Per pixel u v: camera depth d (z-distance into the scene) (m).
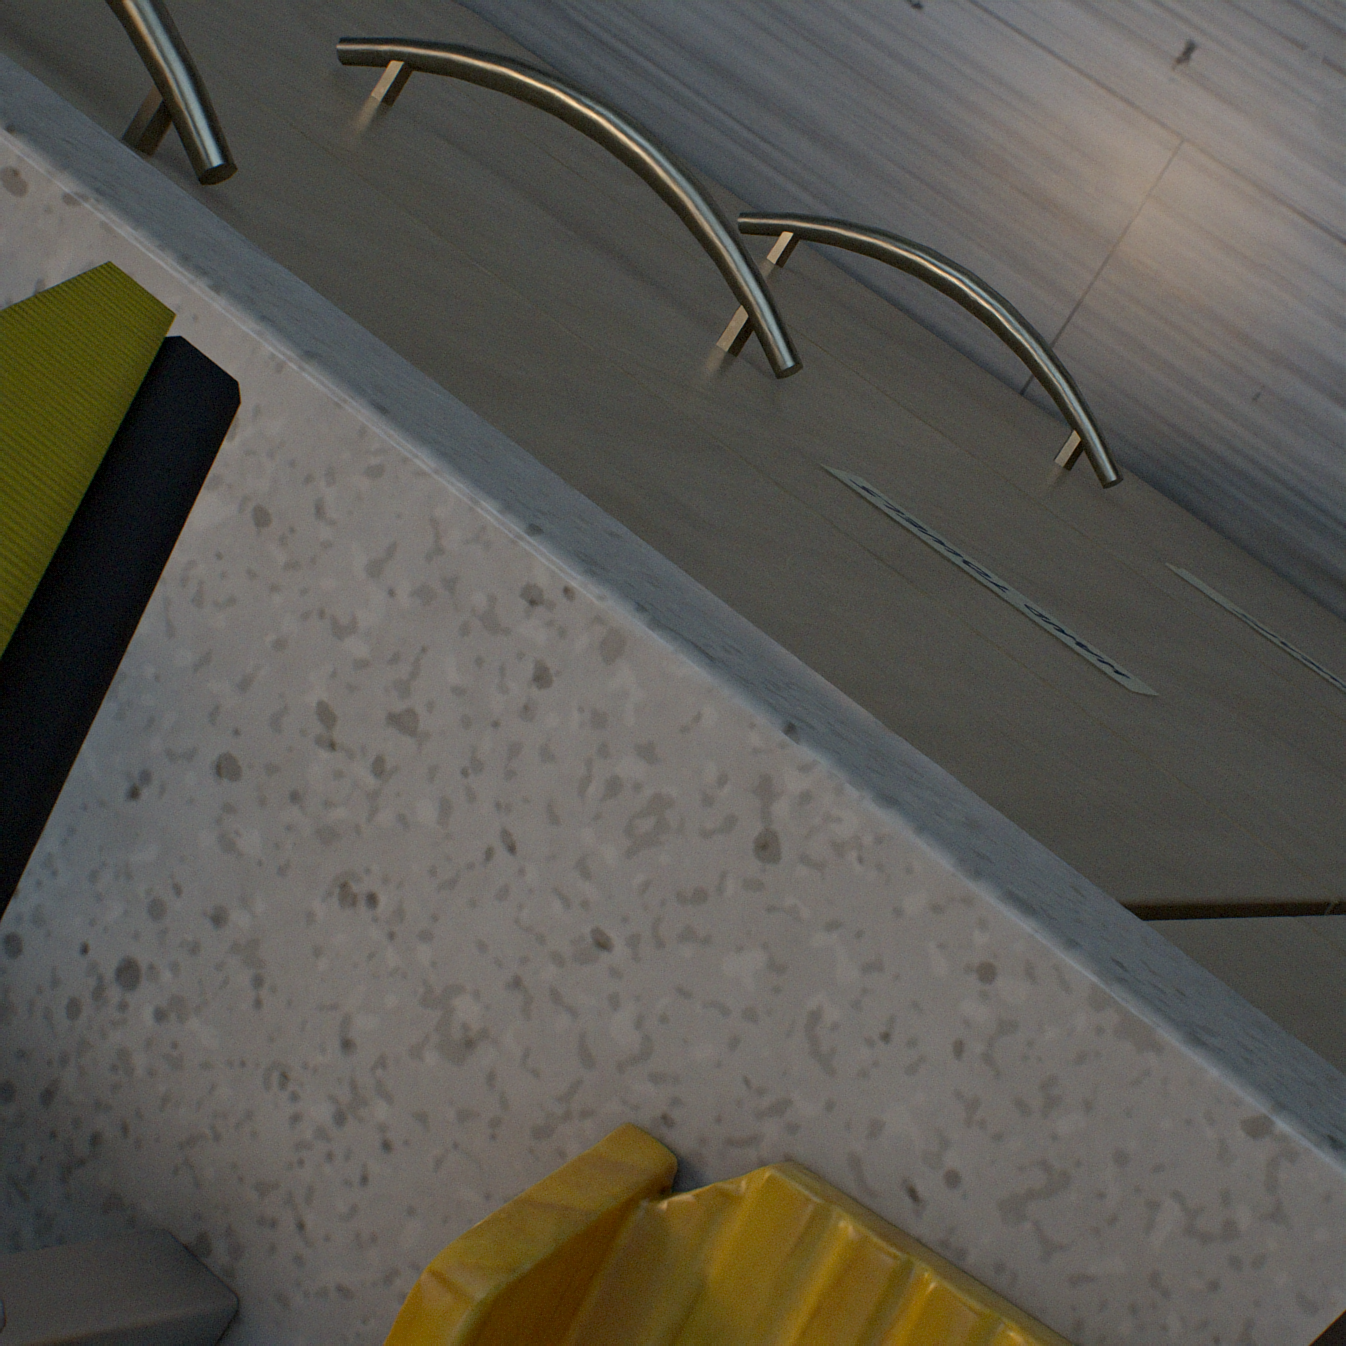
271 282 0.446
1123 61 1.357
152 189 0.456
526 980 0.397
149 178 0.462
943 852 0.380
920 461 0.903
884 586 0.684
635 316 0.830
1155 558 1.028
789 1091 0.383
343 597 0.412
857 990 0.381
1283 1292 0.359
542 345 0.705
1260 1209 0.360
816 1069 0.382
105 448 0.055
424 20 1.211
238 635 0.417
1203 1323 0.362
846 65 1.405
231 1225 0.410
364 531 0.411
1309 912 0.653
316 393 0.416
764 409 0.816
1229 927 0.575
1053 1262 0.369
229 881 0.414
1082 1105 0.369
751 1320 0.373
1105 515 1.055
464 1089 0.399
